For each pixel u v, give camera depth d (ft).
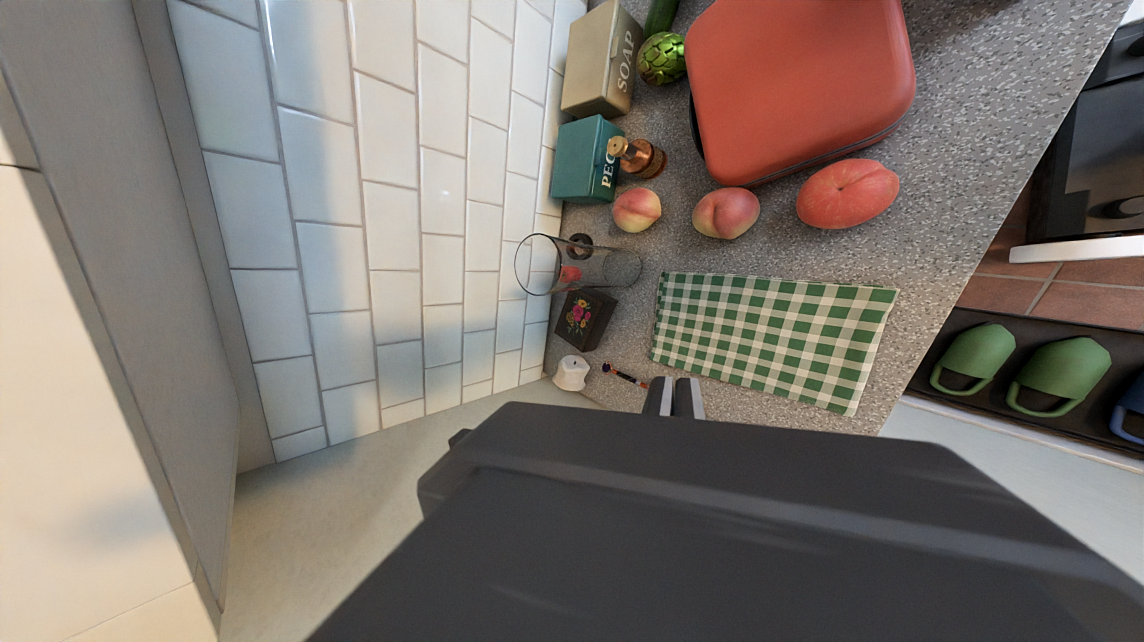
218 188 1.069
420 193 1.527
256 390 1.346
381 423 1.781
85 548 0.449
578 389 2.194
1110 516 1.708
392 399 1.774
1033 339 2.559
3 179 0.323
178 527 0.533
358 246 1.414
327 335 1.442
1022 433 2.517
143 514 0.480
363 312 1.518
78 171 0.432
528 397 2.349
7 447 0.376
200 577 0.584
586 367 2.157
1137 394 2.193
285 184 1.185
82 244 0.408
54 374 0.383
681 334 1.683
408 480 1.460
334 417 1.585
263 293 1.238
